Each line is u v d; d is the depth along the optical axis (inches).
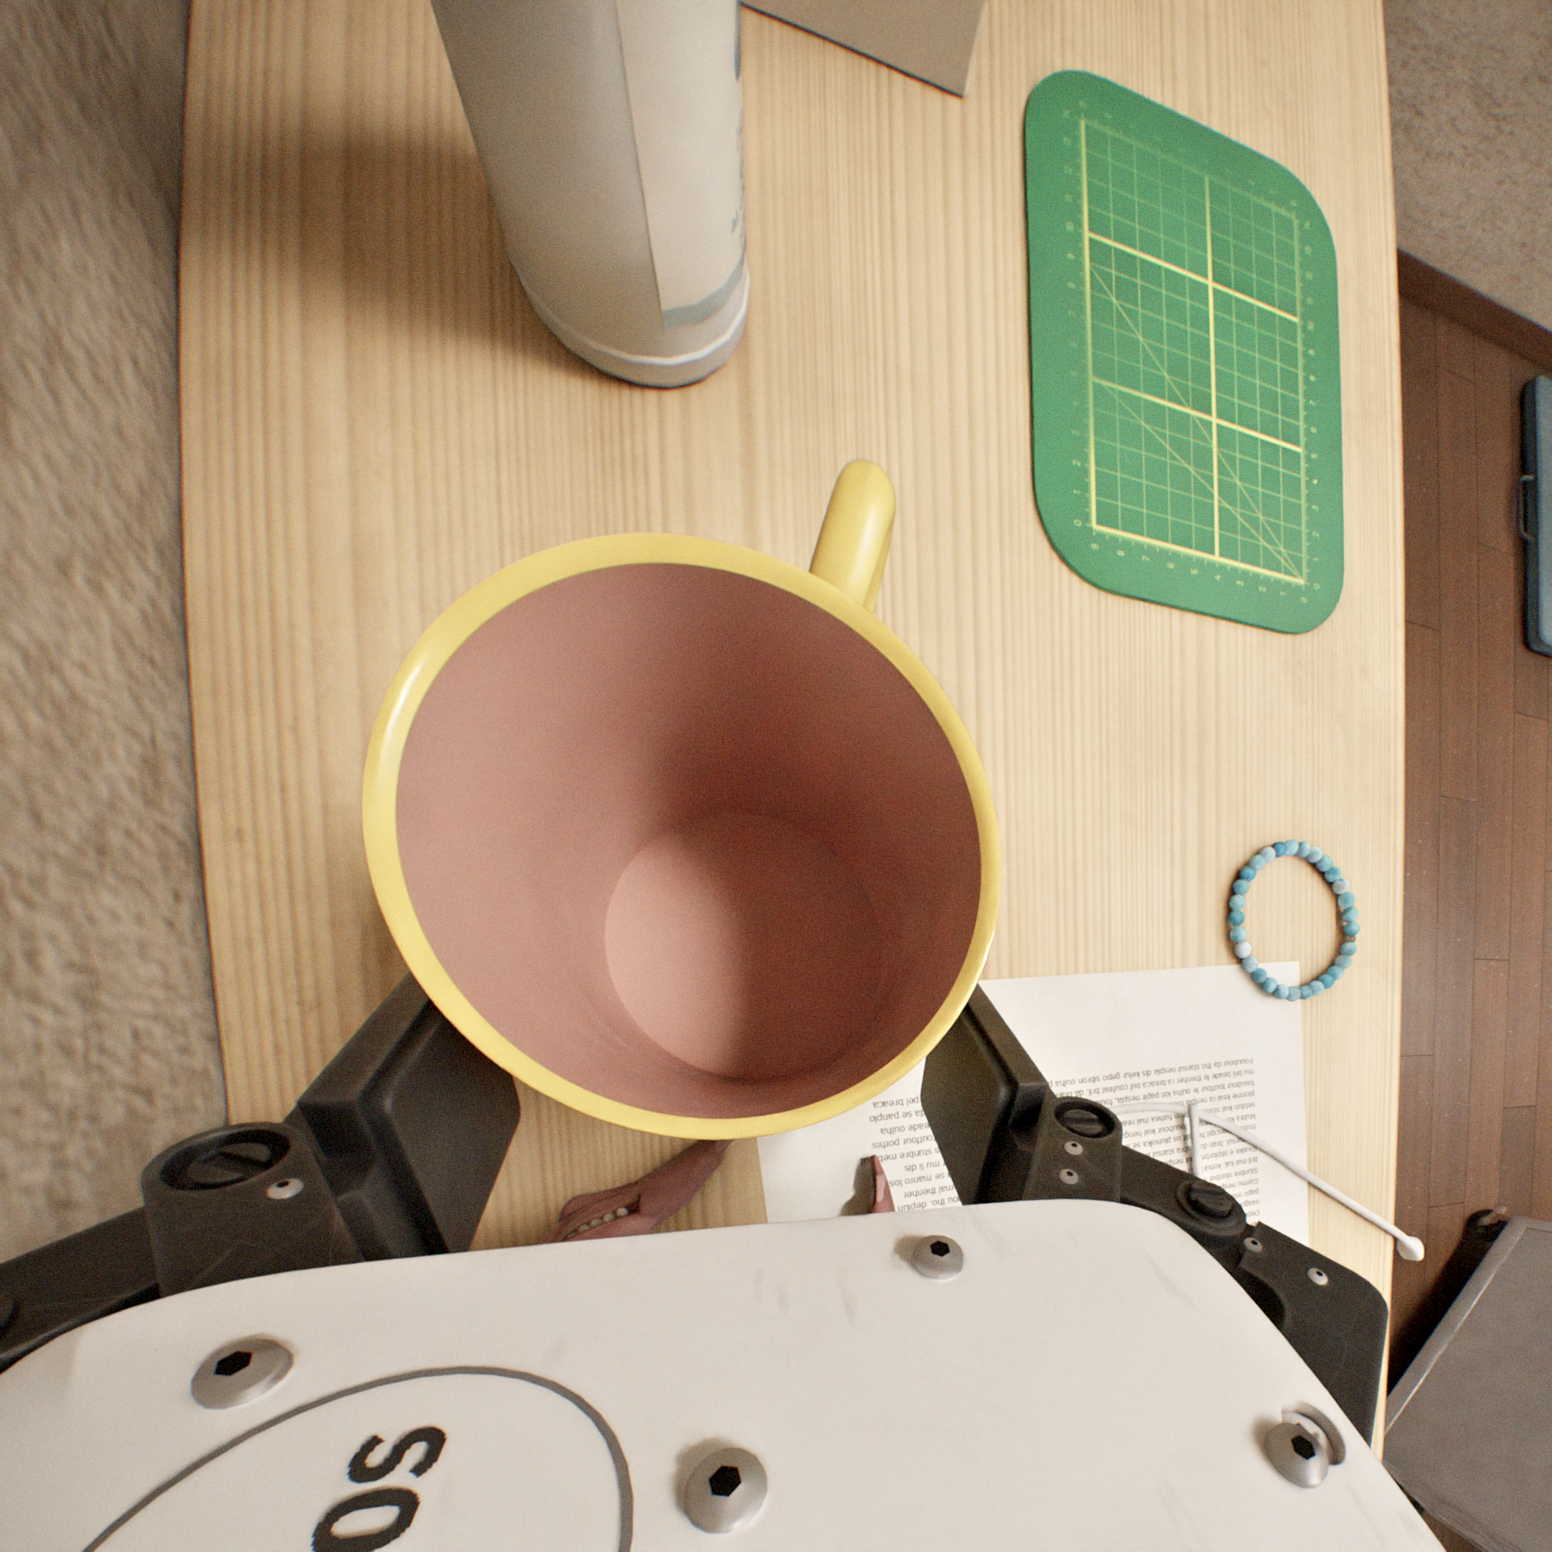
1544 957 57.05
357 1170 2.63
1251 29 8.40
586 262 5.34
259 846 5.86
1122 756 8.55
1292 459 8.96
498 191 5.07
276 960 5.96
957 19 6.58
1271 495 8.89
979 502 7.72
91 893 4.83
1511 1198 57.92
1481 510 51.28
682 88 4.41
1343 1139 10.21
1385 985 10.26
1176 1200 3.56
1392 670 9.88
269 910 5.92
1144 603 8.49
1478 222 42.44
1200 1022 9.20
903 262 7.23
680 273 5.57
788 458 7.03
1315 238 8.85
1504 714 53.49
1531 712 54.51
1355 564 9.52
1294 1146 9.89
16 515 4.21
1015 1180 3.82
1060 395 7.85
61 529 4.54
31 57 3.93
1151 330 8.16
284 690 5.82
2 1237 4.09
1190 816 8.93
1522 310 48.16
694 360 6.36
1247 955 9.13
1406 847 50.96
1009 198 7.55
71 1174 4.59
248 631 5.70
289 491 5.70
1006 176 7.52
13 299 4.06
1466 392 50.04
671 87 4.36
